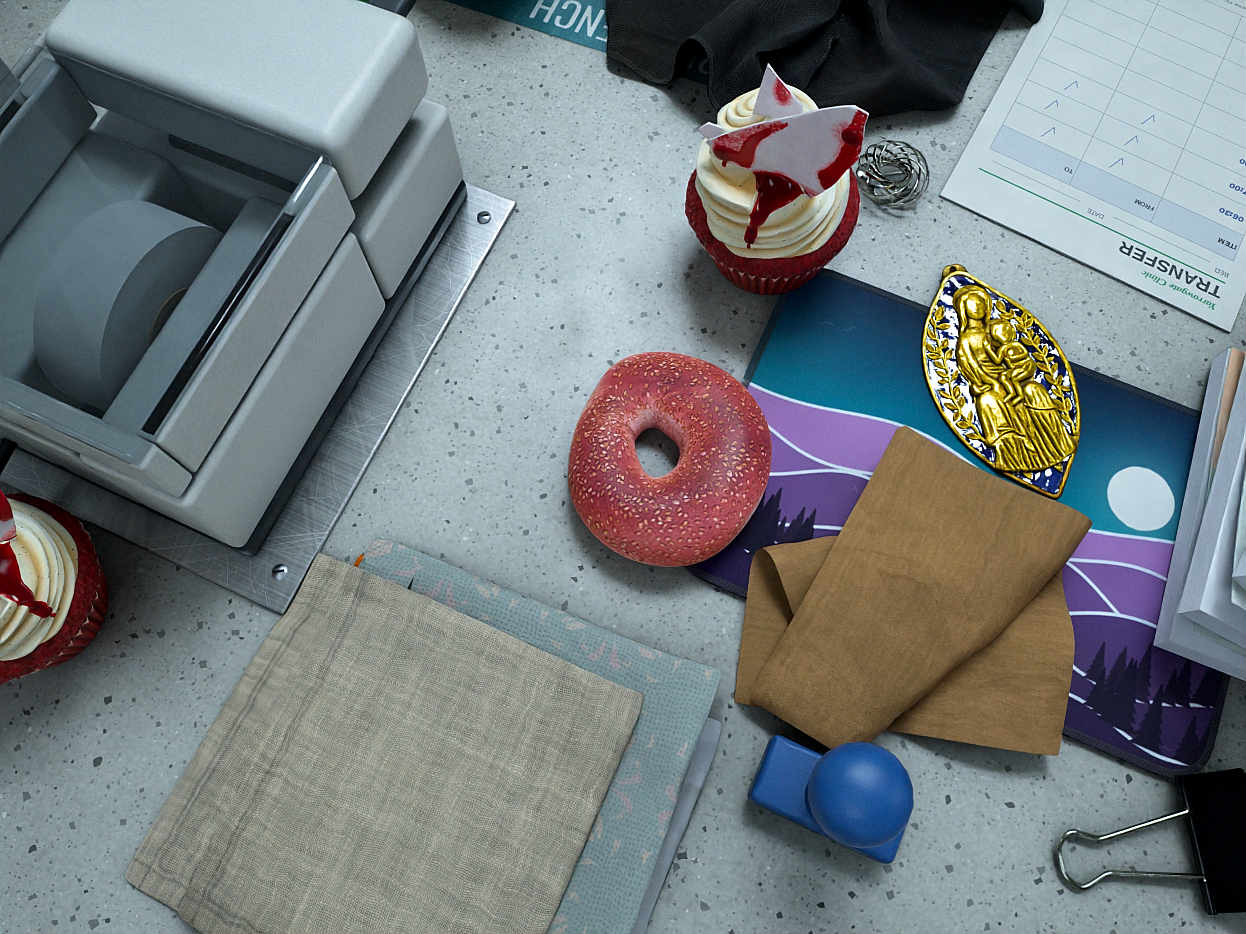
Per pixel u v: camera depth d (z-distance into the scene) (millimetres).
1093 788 389
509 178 485
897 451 405
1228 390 425
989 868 379
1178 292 463
